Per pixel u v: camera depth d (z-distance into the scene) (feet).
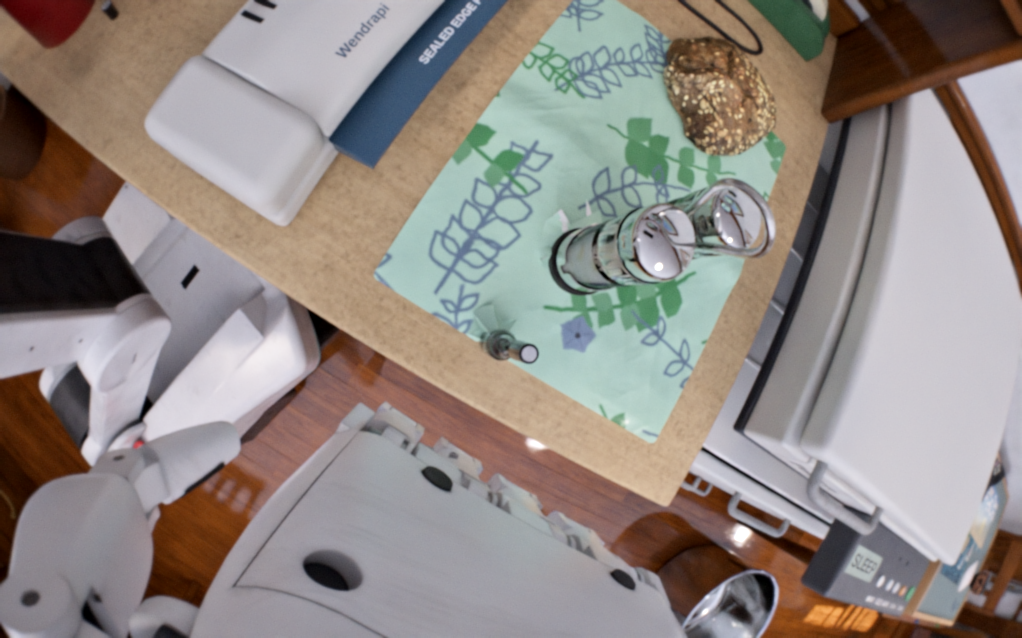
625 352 1.145
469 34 0.930
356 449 0.229
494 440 4.095
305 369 2.631
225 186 0.725
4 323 0.740
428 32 0.908
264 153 0.716
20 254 0.917
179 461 0.270
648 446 1.169
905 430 1.047
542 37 1.090
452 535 0.196
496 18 1.064
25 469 2.828
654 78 1.168
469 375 1.058
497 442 4.101
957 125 1.300
